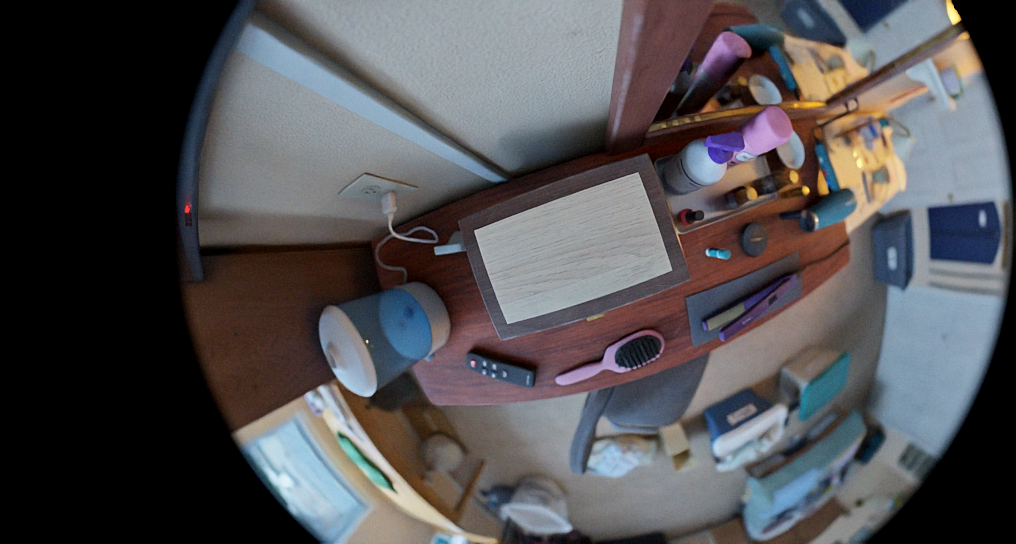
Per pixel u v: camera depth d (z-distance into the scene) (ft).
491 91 0.645
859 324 4.109
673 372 2.610
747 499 3.457
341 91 0.285
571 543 3.231
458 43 0.403
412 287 1.243
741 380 4.100
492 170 1.231
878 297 4.133
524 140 1.092
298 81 0.167
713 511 3.811
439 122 0.679
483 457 3.999
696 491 3.913
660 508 3.880
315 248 1.070
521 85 0.673
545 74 0.657
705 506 3.847
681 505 3.876
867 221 4.235
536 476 3.922
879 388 3.427
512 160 1.287
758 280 1.385
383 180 0.819
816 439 3.242
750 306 1.335
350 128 0.445
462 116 0.709
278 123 0.206
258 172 0.230
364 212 1.039
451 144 0.802
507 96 0.705
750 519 2.552
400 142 0.665
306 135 0.326
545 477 3.943
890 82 0.803
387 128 0.510
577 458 1.509
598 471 3.411
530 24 0.433
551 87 0.740
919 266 2.599
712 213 1.401
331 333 0.588
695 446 4.022
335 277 1.104
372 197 0.903
